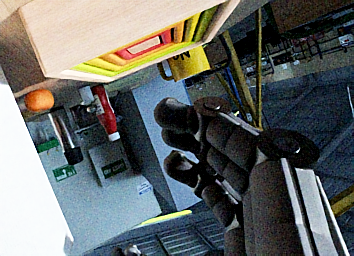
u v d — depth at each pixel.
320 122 7.714
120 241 4.541
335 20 0.666
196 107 0.066
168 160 0.090
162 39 0.245
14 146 0.195
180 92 1.745
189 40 0.282
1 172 0.179
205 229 4.790
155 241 4.540
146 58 0.299
